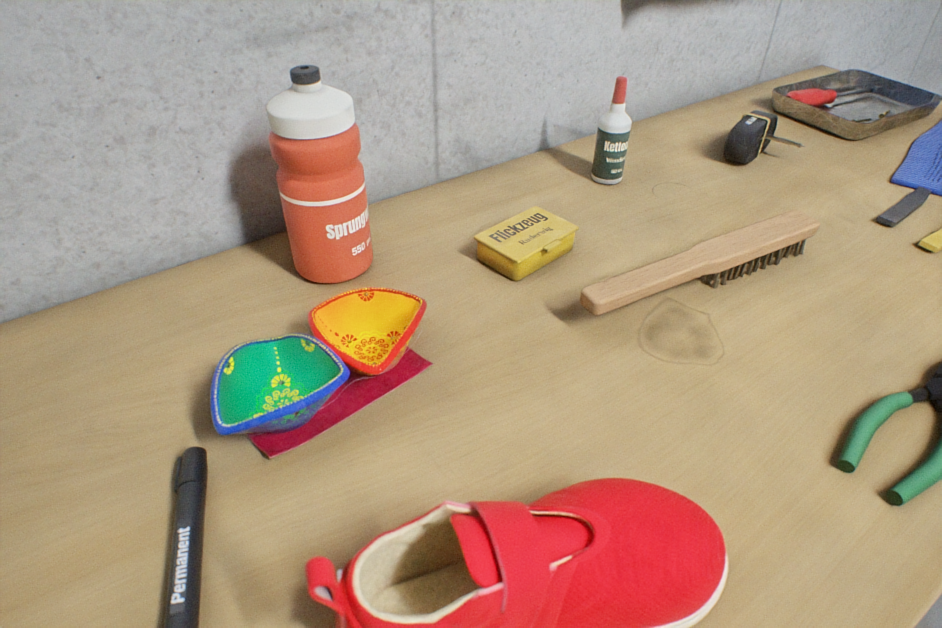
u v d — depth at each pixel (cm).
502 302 53.8
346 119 47.8
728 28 87.7
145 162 52.0
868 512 37.5
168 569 34.6
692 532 32.3
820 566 34.8
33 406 44.2
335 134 47.8
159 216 55.2
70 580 34.0
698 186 70.8
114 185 51.6
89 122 48.0
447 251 60.0
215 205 57.7
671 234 62.6
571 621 29.9
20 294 51.7
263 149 57.6
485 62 66.8
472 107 69.0
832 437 42.2
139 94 49.0
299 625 32.3
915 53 128.7
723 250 53.6
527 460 40.7
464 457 40.9
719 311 52.9
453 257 59.2
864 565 34.8
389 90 61.9
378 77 60.4
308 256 53.7
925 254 60.1
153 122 50.7
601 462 40.6
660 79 85.1
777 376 46.8
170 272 57.2
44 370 47.1
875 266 58.4
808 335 50.5
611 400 44.9
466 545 27.7
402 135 65.7
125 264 55.7
